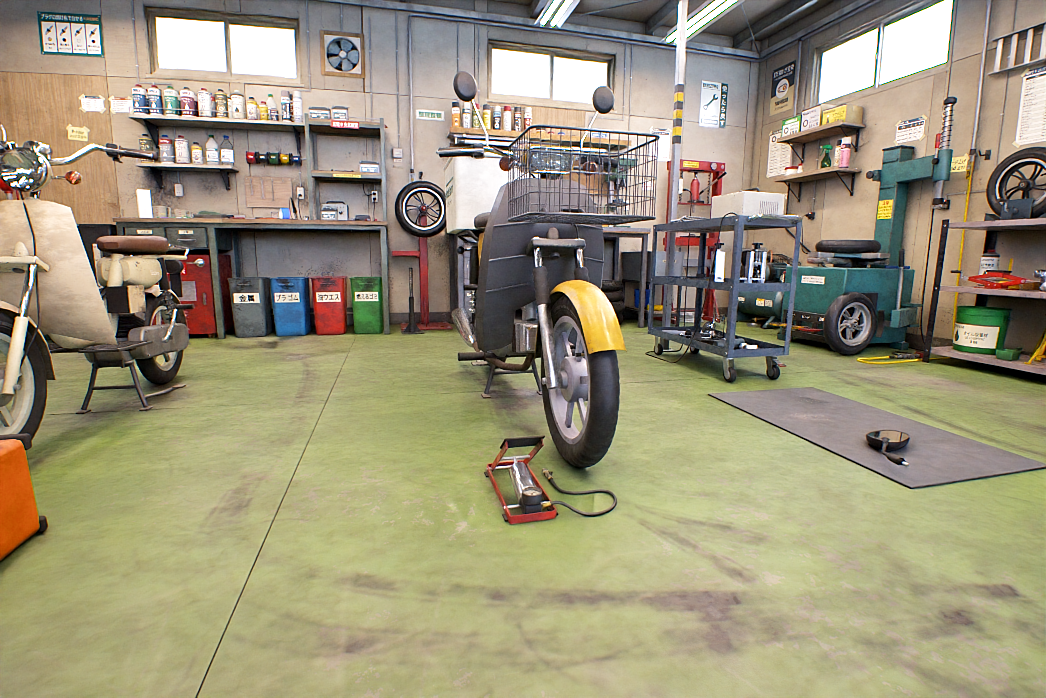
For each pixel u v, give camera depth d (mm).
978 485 1316
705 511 1187
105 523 1084
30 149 1406
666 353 3184
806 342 3676
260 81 3809
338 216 3949
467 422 1816
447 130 4232
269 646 752
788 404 2050
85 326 1537
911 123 3421
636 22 4479
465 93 1617
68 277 1463
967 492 1276
